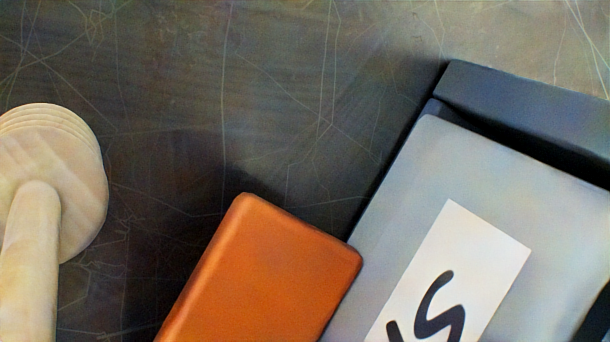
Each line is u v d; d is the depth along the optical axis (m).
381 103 0.170
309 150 0.169
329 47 0.166
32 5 0.152
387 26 0.167
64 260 0.137
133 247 0.165
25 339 0.076
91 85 0.157
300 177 0.169
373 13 0.166
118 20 0.156
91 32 0.156
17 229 0.108
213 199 0.167
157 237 0.166
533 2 0.173
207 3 0.159
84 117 0.158
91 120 0.159
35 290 0.088
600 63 0.178
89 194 0.135
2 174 0.131
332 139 0.169
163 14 0.158
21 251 0.098
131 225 0.164
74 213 0.135
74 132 0.140
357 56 0.167
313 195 0.171
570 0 0.174
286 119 0.166
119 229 0.164
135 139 0.161
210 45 0.161
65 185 0.134
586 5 0.175
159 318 0.169
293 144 0.168
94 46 0.156
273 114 0.166
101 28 0.156
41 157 0.132
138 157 0.162
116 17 0.156
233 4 0.160
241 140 0.165
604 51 0.178
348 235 0.174
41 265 0.096
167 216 0.165
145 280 0.167
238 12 0.161
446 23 0.170
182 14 0.158
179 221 0.166
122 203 0.163
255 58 0.163
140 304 0.167
